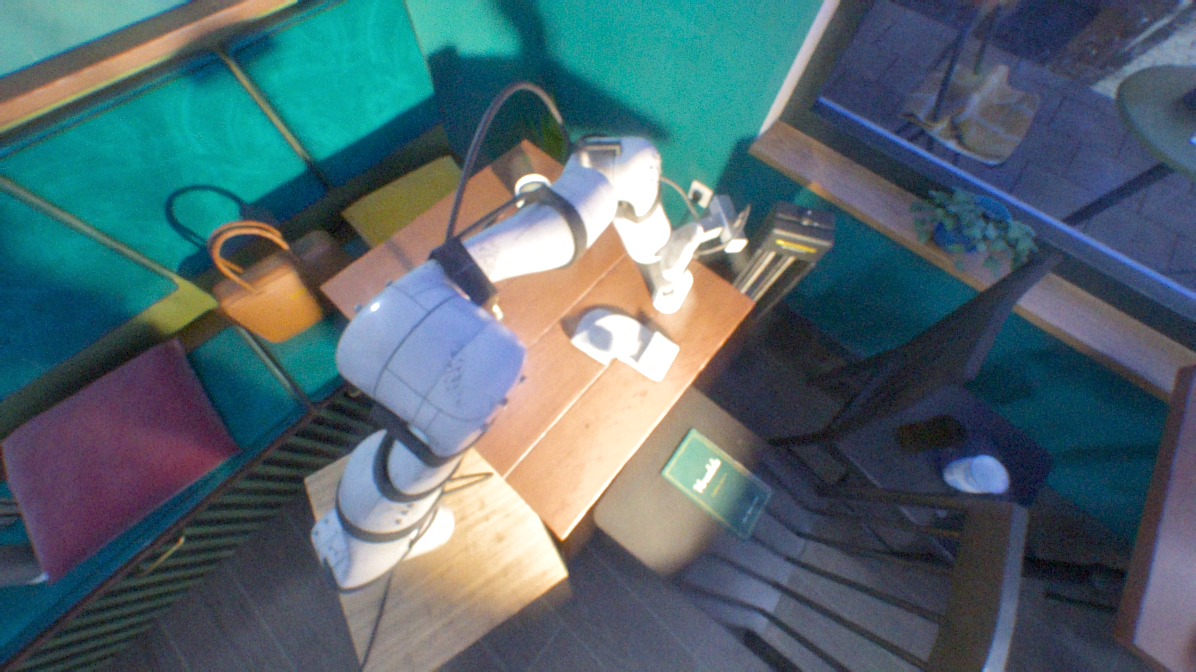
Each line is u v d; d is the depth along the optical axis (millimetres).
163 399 885
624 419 721
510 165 968
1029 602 1261
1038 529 1350
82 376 1009
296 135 982
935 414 1040
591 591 1235
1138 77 1237
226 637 1160
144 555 898
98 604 912
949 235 1025
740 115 1183
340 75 968
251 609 1189
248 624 1174
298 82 912
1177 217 1960
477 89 1406
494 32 1315
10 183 726
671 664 1167
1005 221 964
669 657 1173
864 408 1032
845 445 999
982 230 953
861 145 1135
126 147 767
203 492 924
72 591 824
